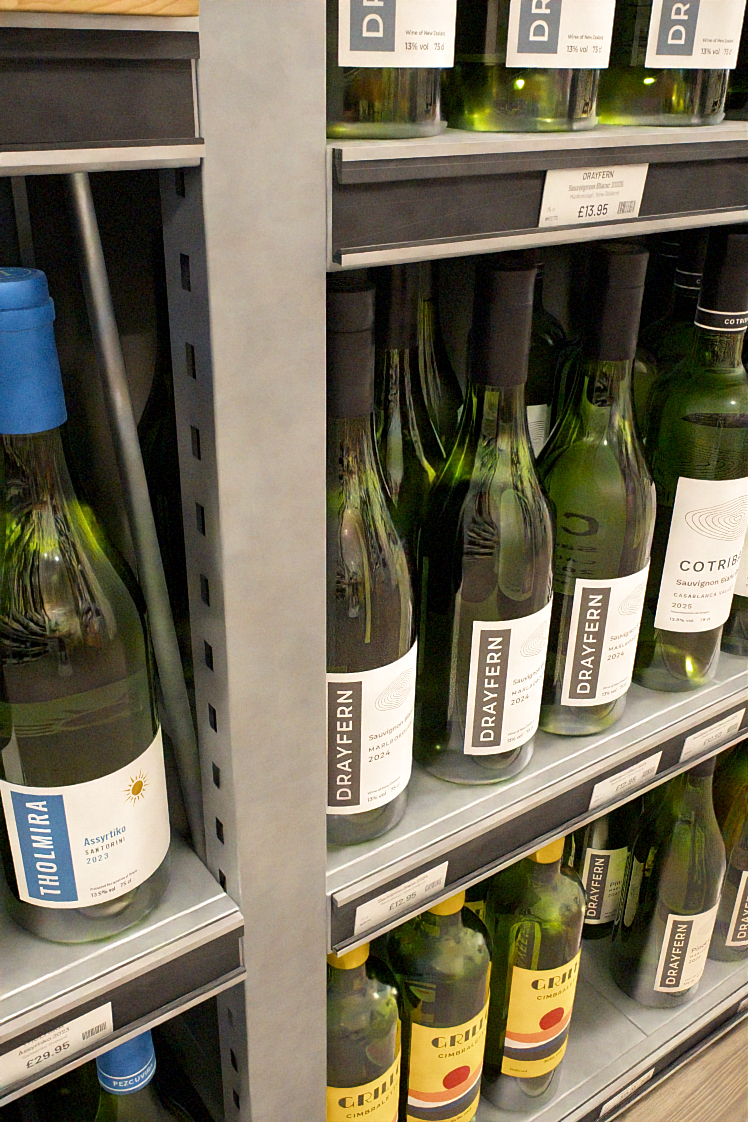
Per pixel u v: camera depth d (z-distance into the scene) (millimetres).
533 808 599
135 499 536
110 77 314
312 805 496
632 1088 862
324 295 389
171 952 469
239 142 346
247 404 388
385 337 577
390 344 578
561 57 430
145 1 291
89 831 441
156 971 468
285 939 523
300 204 369
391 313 570
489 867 597
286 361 391
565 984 750
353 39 379
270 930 513
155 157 325
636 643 649
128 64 316
